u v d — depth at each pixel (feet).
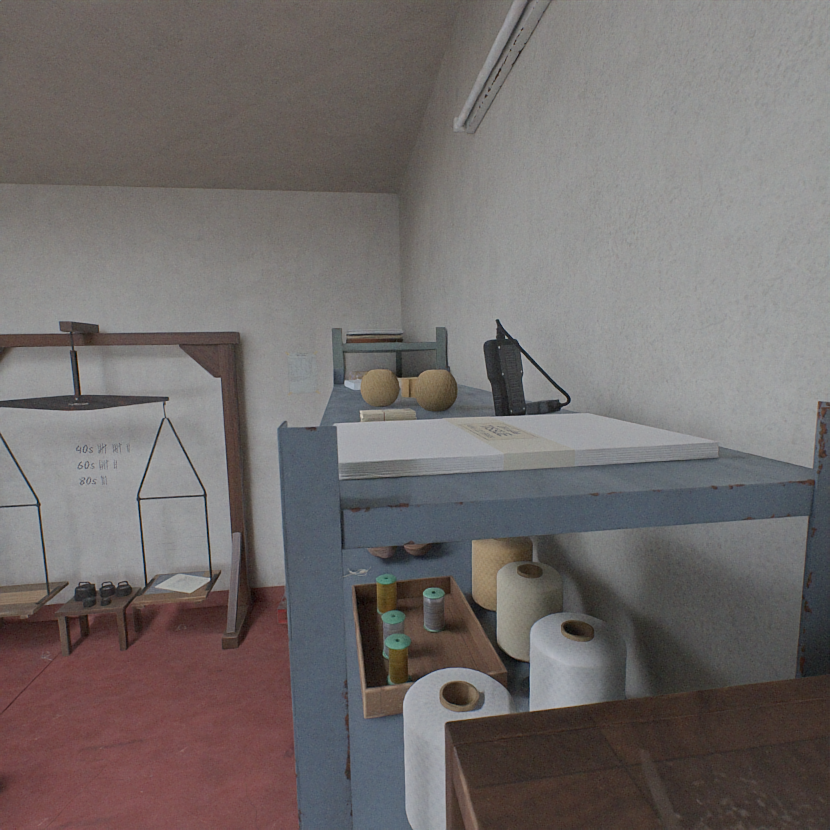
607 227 2.586
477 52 4.804
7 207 10.484
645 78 2.225
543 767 0.889
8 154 8.981
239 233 11.191
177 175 10.163
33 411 11.036
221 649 10.330
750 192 1.680
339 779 1.207
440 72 6.509
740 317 1.742
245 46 6.005
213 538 11.939
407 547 4.172
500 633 2.819
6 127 7.951
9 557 11.337
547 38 3.226
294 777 7.146
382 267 11.726
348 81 6.812
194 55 6.163
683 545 2.085
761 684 1.097
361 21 5.597
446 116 6.251
